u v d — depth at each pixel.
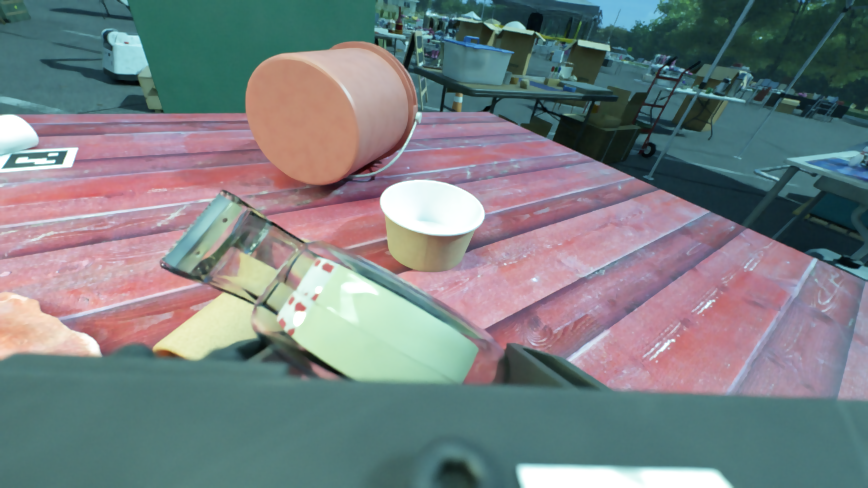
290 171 0.397
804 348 0.330
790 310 0.382
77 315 0.235
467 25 6.748
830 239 2.780
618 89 3.357
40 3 6.823
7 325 0.199
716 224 0.564
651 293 0.367
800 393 0.281
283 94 0.349
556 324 0.303
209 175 0.430
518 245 0.407
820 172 0.992
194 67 1.154
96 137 0.469
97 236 0.304
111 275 0.269
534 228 0.449
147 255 0.294
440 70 2.436
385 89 0.414
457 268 0.349
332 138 0.362
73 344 0.202
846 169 1.053
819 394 0.283
